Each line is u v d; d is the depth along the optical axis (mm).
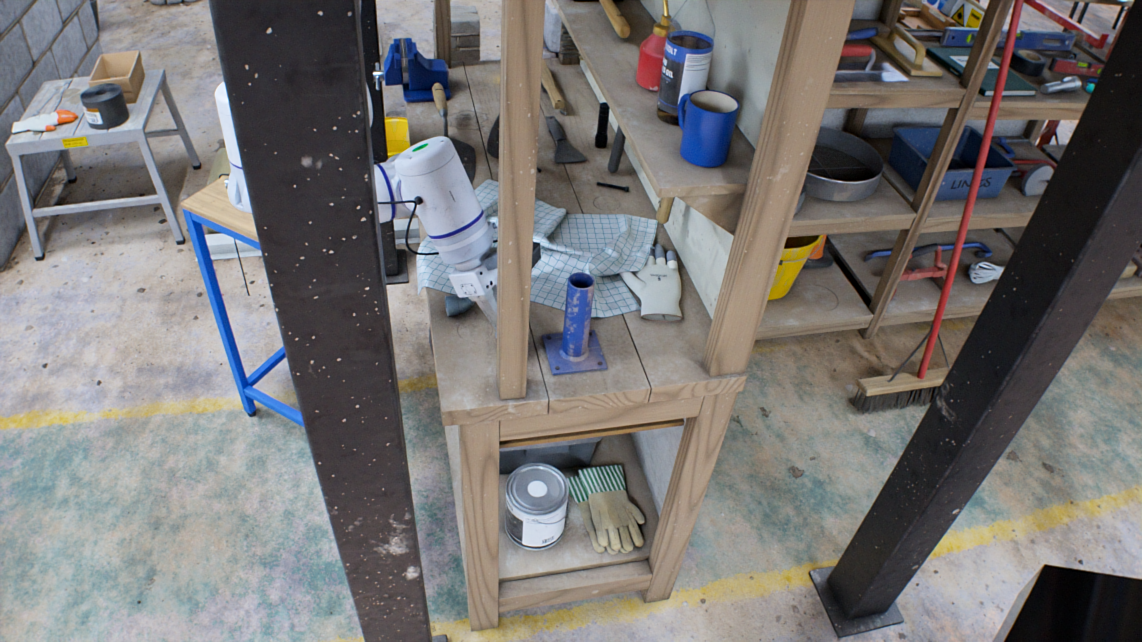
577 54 2230
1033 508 2254
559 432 1409
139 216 3053
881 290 2648
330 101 728
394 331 2655
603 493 1984
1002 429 1439
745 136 1284
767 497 2241
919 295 2811
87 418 2265
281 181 773
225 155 3161
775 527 2165
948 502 1599
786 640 1908
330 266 857
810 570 2065
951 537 2165
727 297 1283
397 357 2564
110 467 2141
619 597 1976
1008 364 1318
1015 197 2588
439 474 2227
